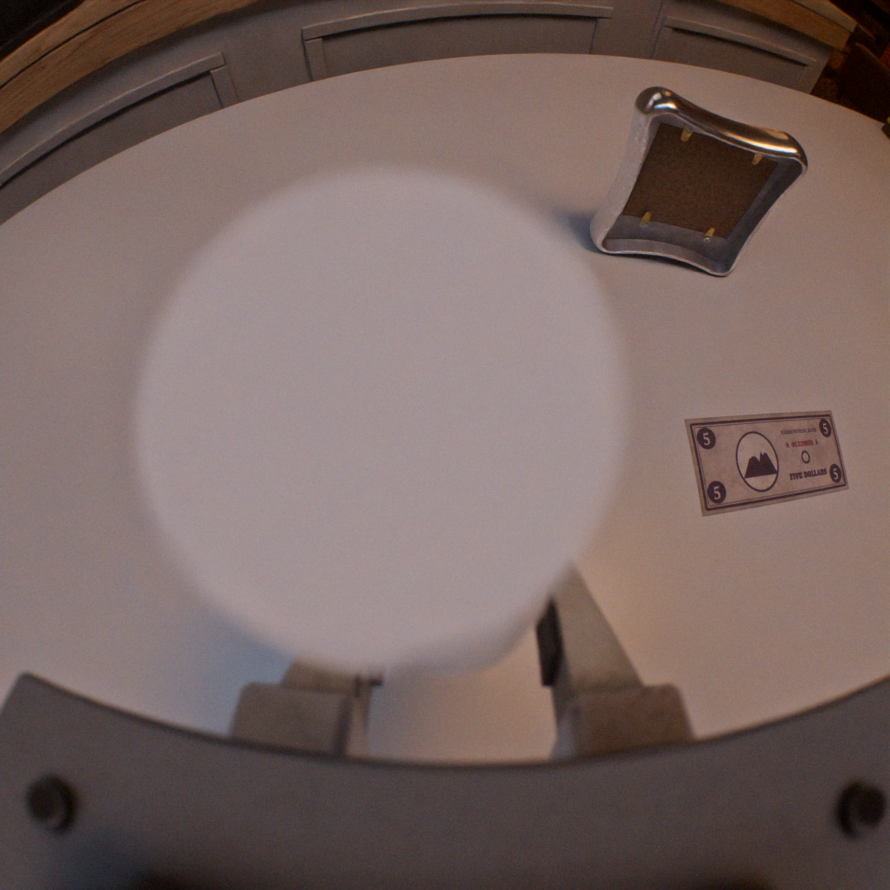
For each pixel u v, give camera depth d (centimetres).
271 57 49.2
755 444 29.9
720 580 27.4
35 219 37.1
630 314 32.8
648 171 26.5
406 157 37.1
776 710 24.6
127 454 29.4
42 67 30.0
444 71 41.8
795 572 27.4
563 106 40.2
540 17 52.4
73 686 24.5
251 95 54.3
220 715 24.8
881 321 34.2
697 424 30.4
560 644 7.2
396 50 54.6
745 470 29.4
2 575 26.4
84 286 33.7
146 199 36.5
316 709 5.7
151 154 38.7
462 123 38.7
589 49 59.7
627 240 33.4
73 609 26.2
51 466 29.1
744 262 34.8
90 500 28.4
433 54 56.9
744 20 49.9
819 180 40.1
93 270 34.2
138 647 25.8
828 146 43.3
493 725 25.1
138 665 25.4
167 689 25.1
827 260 35.9
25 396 30.7
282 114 39.6
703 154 23.9
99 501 28.4
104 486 28.8
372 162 36.9
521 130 38.6
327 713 5.7
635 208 30.1
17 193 47.1
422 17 49.0
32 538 27.4
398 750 24.6
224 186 36.5
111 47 34.2
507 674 26.0
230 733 5.3
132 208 36.3
